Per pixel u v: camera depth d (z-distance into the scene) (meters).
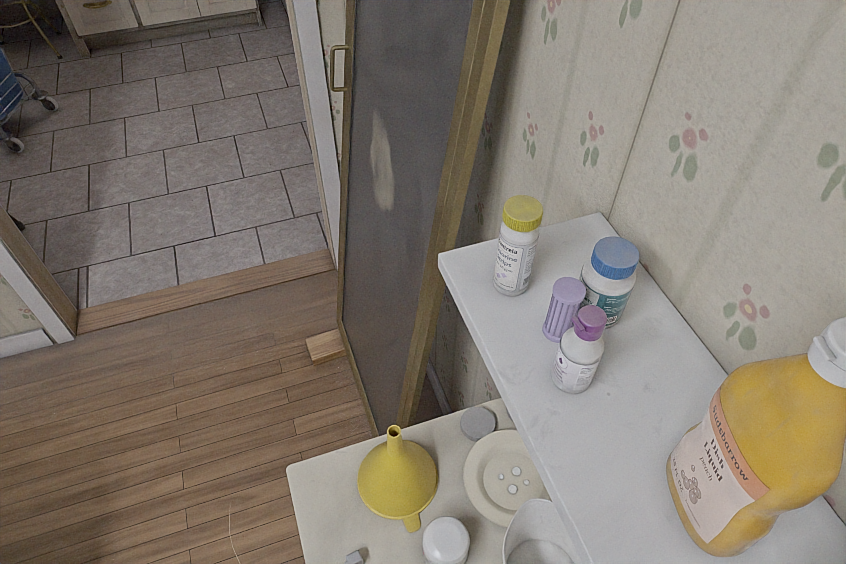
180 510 1.661
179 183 2.543
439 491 0.886
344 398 1.883
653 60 0.542
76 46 3.274
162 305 2.116
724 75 0.468
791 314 0.465
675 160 0.548
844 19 0.367
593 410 0.528
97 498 1.683
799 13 0.395
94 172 2.591
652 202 0.596
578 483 0.486
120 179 2.561
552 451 0.504
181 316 2.091
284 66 3.137
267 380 1.926
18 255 1.754
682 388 0.542
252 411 1.855
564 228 0.673
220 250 2.293
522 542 0.835
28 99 2.754
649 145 0.578
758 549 0.453
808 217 0.428
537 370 0.554
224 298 2.142
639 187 0.610
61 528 1.630
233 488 1.700
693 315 0.580
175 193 2.503
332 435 1.803
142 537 1.615
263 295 2.150
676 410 0.528
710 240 0.530
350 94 1.349
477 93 0.751
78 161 2.640
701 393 0.538
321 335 1.992
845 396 0.320
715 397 0.407
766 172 0.453
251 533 1.621
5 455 1.765
